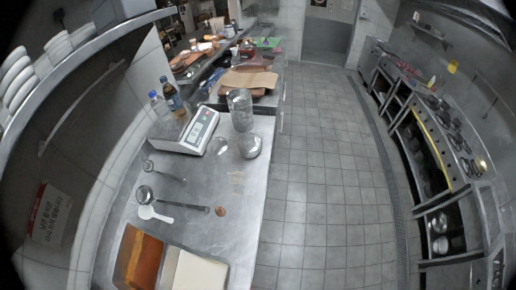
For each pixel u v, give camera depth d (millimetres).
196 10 6165
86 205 291
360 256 989
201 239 437
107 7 159
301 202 1335
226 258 404
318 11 2947
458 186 604
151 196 515
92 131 329
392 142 1729
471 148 695
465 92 716
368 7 1782
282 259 1043
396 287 725
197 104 689
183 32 6605
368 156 1607
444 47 858
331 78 2701
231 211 500
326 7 2803
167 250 397
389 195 1297
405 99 1500
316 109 2103
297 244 1113
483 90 450
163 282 335
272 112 902
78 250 202
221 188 552
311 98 2264
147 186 505
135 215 463
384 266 886
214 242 434
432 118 954
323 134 1817
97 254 274
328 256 1029
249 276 371
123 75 425
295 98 2259
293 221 1234
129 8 198
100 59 292
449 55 841
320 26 3287
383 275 836
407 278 745
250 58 1249
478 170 515
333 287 861
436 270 525
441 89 1102
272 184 1450
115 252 351
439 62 1059
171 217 475
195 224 467
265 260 1042
